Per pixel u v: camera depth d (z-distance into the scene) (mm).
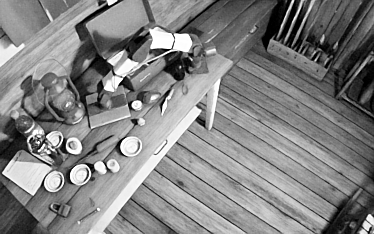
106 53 1235
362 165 1990
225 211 1801
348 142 2067
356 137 2092
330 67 2290
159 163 1916
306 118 2135
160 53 1292
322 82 2309
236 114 2111
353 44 2013
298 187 1892
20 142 1134
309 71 2289
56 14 864
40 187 1056
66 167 1097
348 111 2195
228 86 2220
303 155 1997
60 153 1122
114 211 1560
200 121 2070
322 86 2289
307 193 1877
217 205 1815
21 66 978
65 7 877
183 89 1281
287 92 2232
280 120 2112
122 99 1224
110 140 1132
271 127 2081
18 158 1089
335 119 2151
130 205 1784
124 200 1590
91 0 1080
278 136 2051
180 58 1368
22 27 780
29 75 1037
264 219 1789
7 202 1322
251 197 1848
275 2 2074
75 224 1003
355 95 2172
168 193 1832
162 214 1772
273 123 2097
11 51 874
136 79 1194
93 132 1171
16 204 1405
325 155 2007
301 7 2040
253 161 1957
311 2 1841
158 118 1213
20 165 1076
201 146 1985
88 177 1062
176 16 1753
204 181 1879
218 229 1750
